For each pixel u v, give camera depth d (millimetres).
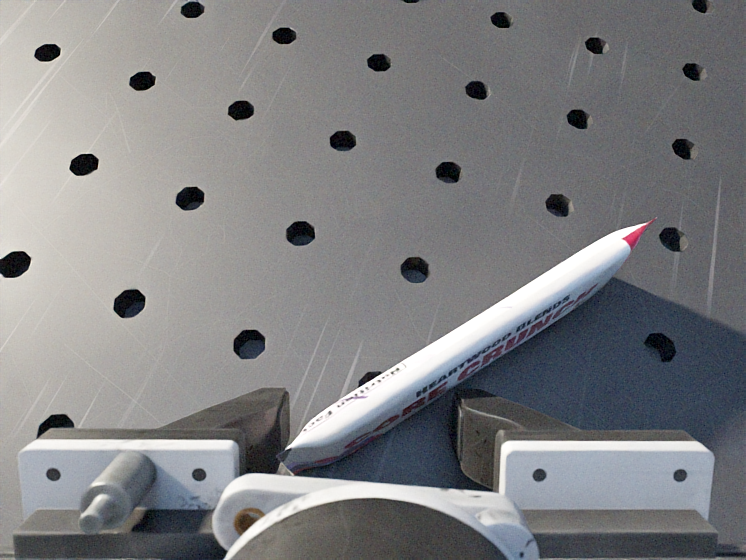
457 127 269
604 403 216
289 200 248
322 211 246
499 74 285
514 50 292
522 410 168
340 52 286
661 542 110
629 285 237
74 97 266
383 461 203
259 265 234
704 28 306
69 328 219
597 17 306
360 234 242
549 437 121
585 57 293
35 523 110
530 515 115
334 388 213
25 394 207
